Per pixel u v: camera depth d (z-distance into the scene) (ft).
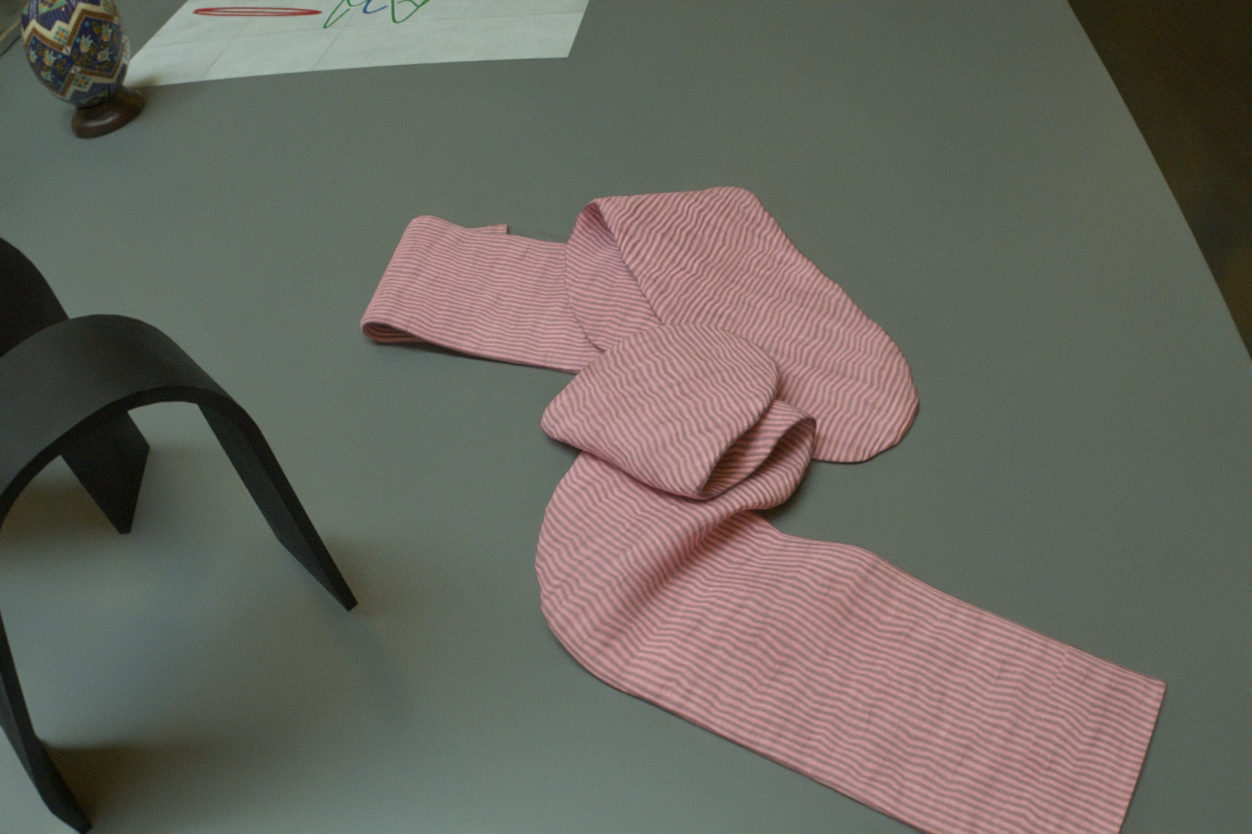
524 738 0.862
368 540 1.025
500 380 1.165
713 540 0.972
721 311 1.183
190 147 1.622
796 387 1.100
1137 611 0.879
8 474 0.625
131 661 0.944
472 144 1.518
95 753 0.875
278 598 0.985
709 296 1.193
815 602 0.896
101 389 0.668
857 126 1.456
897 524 0.977
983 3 1.707
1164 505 0.955
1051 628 0.880
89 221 1.506
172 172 1.573
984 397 1.077
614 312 1.187
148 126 1.698
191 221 1.464
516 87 1.625
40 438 0.638
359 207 1.434
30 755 0.730
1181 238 1.228
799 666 0.871
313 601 0.979
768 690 0.858
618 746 0.849
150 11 2.091
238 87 1.752
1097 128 1.412
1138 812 0.751
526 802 0.821
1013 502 0.979
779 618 0.888
